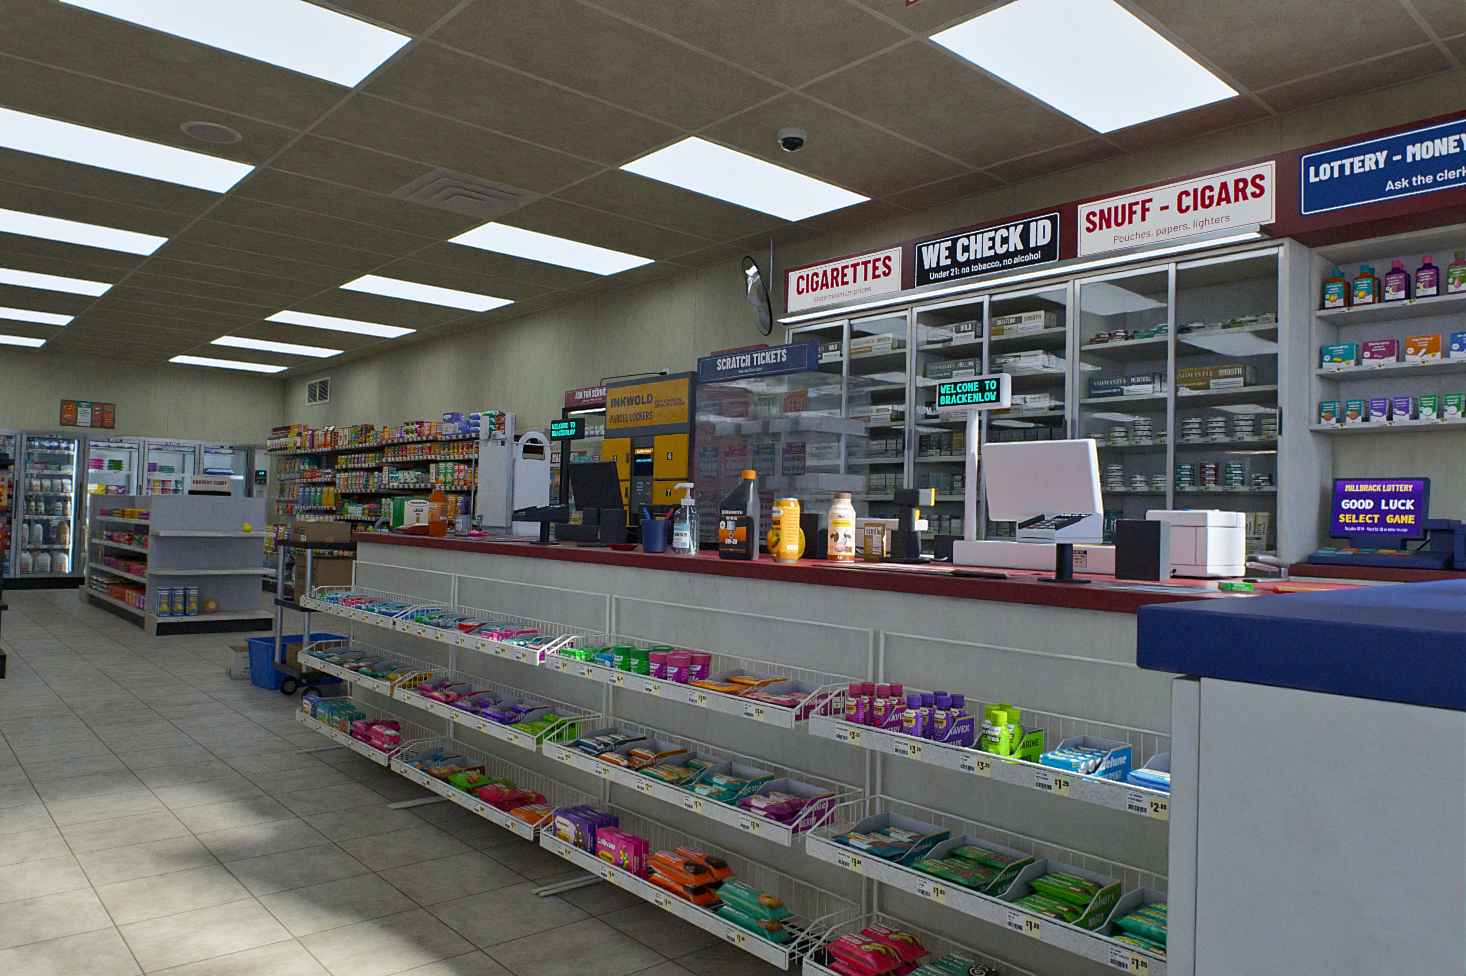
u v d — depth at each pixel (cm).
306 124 431.4
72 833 303.9
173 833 307.4
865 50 350.5
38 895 255.0
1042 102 387.7
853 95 388.1
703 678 234.2
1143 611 59.5
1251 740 54.6
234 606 829.2
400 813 335.9
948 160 454.9
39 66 377.9
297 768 389.3
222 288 764.6
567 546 321.5
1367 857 50.1
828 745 222.4
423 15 333.4
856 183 489.7
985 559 249.1
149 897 256.7
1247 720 54.8
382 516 947.2
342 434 1034.4
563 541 377.8
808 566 228.7
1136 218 387.3
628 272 682.5
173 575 799.0
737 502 255.2
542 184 503.8
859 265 494.4
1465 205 307.7
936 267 458.9
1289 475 345.3
